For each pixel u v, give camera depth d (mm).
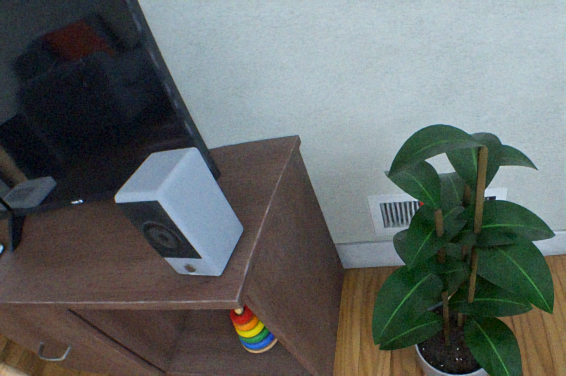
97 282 430
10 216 484
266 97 606
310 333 696
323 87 605
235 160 618
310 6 484
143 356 659
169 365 745
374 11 503
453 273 463
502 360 517
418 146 307
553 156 764
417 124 687
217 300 409
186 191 355
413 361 843
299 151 690
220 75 555
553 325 890
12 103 323
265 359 766
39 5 244
